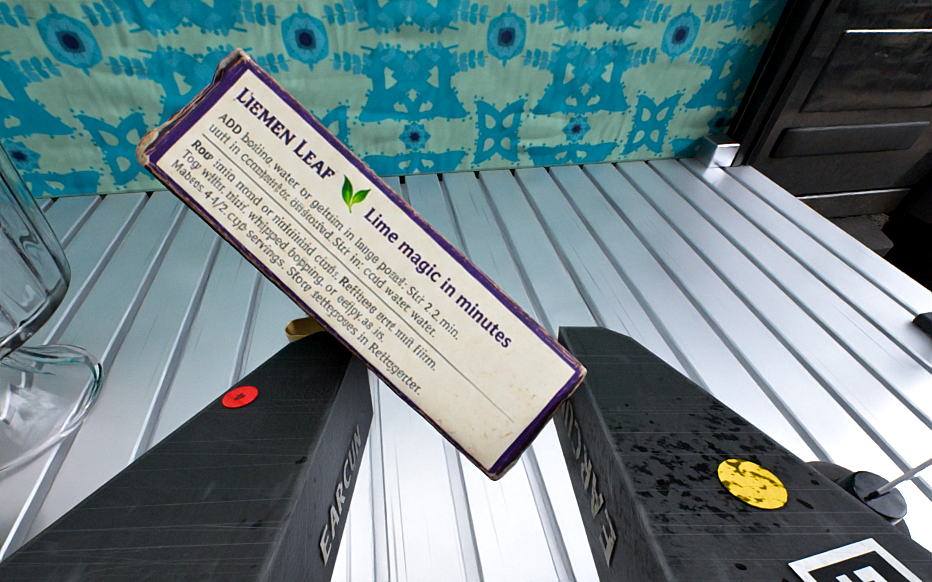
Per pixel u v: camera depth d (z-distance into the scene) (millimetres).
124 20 434
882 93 1066
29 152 499
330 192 76
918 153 1234
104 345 371
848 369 379
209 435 69
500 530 274
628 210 560
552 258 481
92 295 415
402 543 267
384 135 564
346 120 542
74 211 517
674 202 579
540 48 528
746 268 479
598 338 94
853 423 339
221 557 51
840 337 408
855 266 490
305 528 61
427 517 278
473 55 519
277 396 77
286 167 76
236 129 76
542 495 300
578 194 586
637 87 586
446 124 570
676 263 481
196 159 75
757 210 570
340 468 79
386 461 304
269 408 74
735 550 51
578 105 587
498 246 494
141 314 399
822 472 196
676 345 394
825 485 59
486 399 75
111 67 459
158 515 56
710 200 586
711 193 600
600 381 80
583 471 80
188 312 405
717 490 58
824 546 51
